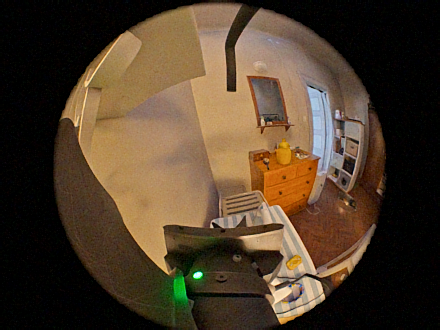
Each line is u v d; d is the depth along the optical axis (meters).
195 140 0.697
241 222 0.287
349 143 0.536
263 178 0.803
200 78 0.776
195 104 0.915
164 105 0.277
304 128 1.006
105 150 0.074
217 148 1.132
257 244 0.063
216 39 0.452
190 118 0.640
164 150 0.271
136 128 0.151
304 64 0.470
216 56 0.628
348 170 0.644
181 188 0.343
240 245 0.064
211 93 0.868
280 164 0.793
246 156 1.180
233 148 1.137
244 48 0.539
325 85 0.530
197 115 0.943
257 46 0.489
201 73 0.087
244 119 1.000
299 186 0.847
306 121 0.958
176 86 0.390
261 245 0.062
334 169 1.201
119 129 0.102
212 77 0.777
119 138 0.105
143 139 0.176
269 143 1.114
